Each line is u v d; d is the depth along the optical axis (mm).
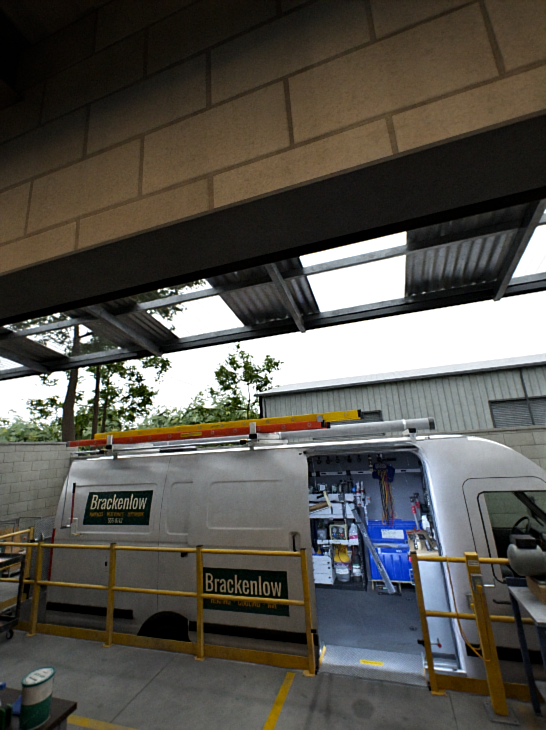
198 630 3373
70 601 4262
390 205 770
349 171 668
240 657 3236
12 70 1167
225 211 755
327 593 4581
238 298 2952
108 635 3667
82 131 988
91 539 4362
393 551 4594
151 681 3028
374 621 3795
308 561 3383
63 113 1041
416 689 2728
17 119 1118
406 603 4163
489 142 620
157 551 3711
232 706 2672
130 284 1049
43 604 5229
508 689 2582
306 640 3226
